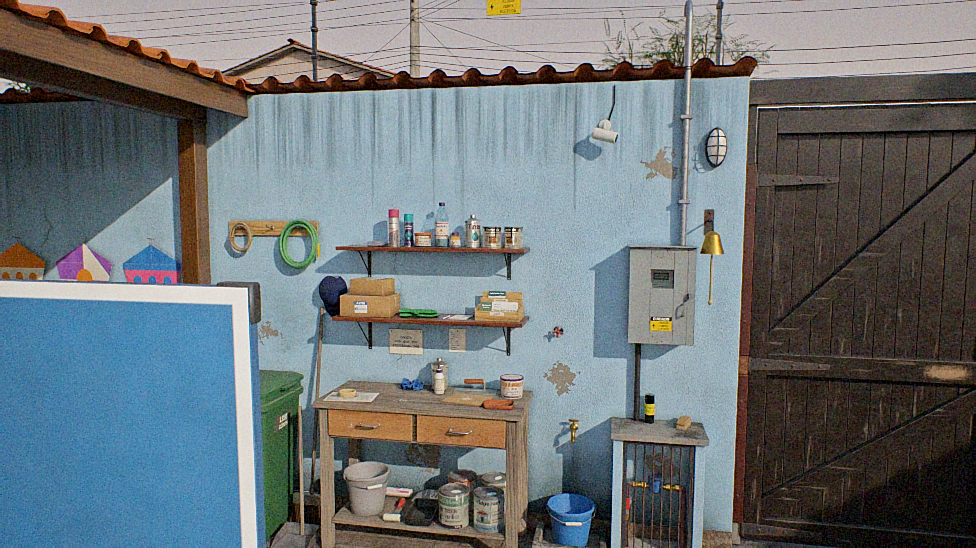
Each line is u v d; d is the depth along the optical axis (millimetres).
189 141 3870
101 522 821
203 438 778
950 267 3391
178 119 3842
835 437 3574
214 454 778
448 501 3441
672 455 3363
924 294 3426
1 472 845
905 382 3481
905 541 3506
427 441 3403
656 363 3591
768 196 3496
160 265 4138
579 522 3456
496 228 3543
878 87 3339
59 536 836
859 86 3356
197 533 794
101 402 802
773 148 3471
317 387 3904
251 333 755
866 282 3477
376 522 3533
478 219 3622
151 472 798
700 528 3351
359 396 3578
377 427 3453
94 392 803
